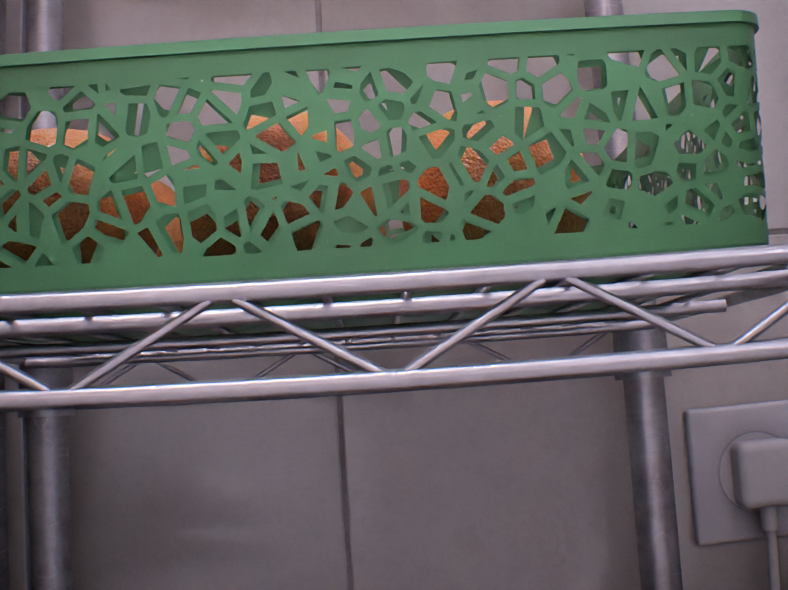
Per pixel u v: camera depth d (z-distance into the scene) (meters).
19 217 0.357
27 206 0.357
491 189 0.360
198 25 0.730
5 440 0.654
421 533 0.664
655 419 0.627
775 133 0.720
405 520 0.665
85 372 0.681
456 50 0.367
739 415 0.672
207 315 0.351
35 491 0.613
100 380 0.680
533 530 0.665
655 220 0.359
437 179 0.406
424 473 0.671
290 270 0.355
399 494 0.668
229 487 0.668
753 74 0.371
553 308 0.511
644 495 0.620
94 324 0.349
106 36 0.727
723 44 0.369
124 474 0.668
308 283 0.306
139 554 0.658
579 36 0.369
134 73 0.365
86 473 0.668
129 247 0.356
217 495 0.667
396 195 0.618
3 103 0.696
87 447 0.671
